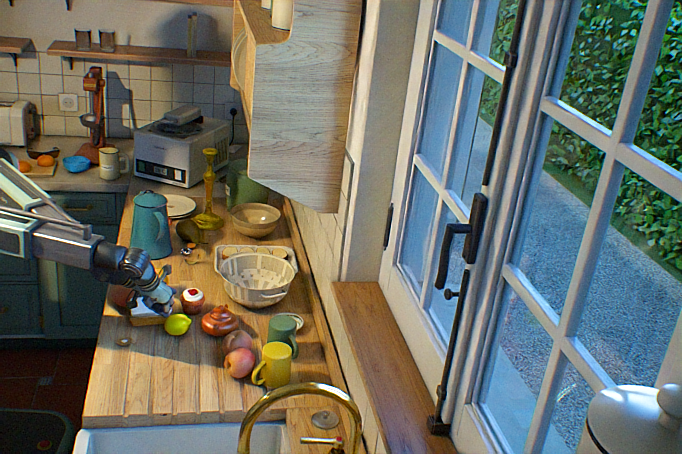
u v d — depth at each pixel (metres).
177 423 1.754
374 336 1.717
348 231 1.899
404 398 1.514
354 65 1.802
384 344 1.691
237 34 2.619
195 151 2.980
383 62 1.710
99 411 1.711
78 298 3.211
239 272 2.295
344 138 1.881
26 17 3.209
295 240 2.582
